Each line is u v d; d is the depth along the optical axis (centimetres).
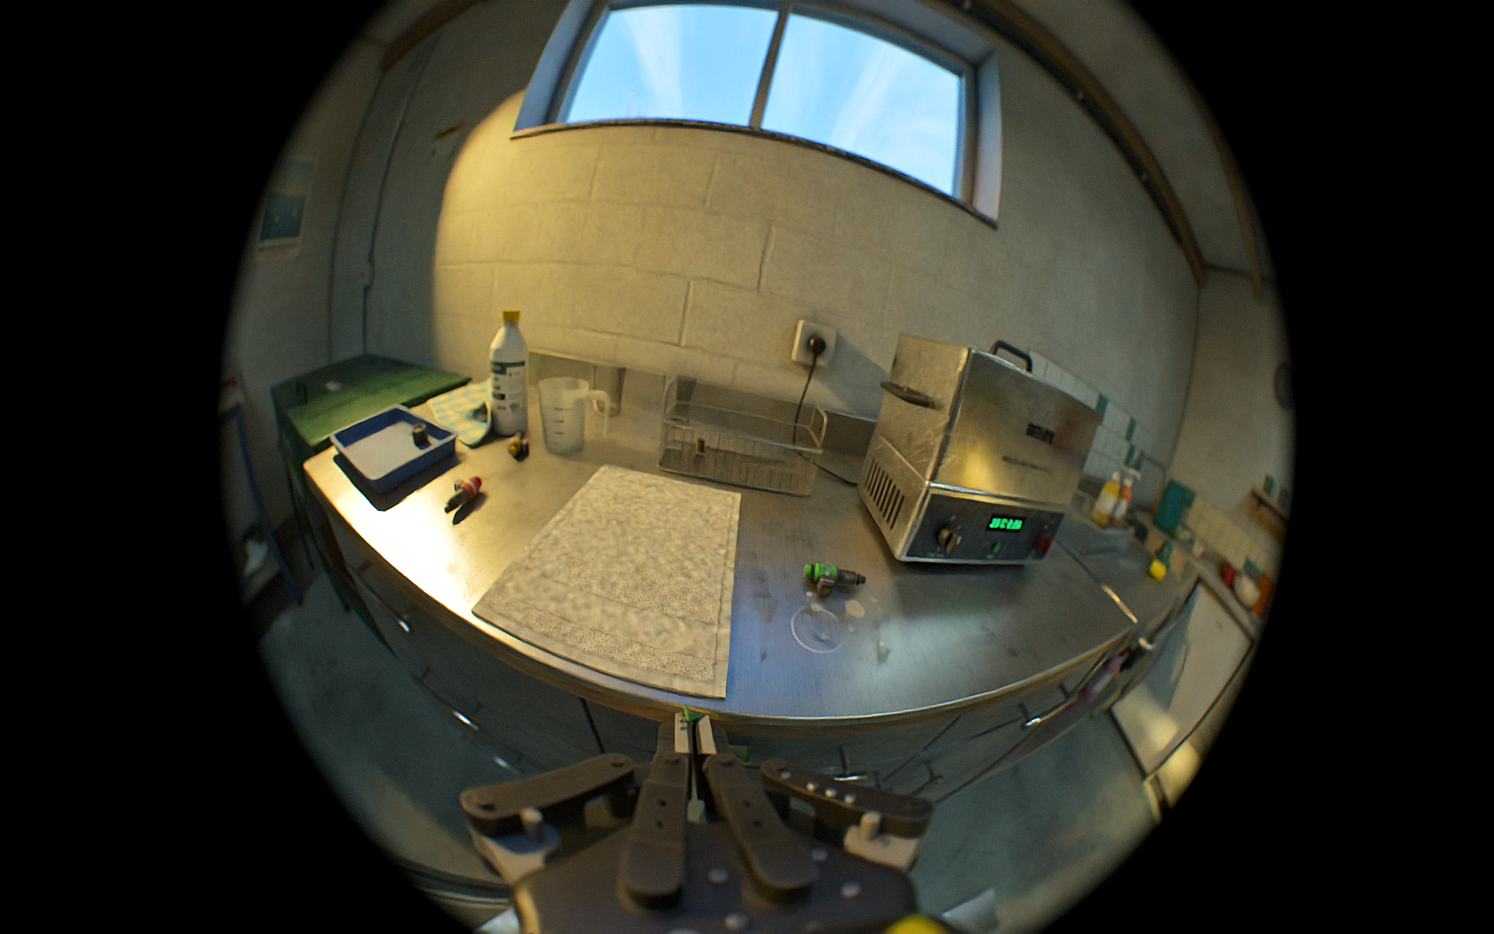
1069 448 33.4
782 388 74.6
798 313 69.6
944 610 31.5
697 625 25.2
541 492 36.1
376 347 66.3
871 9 48.3
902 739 25.6
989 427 32.4
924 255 65.0
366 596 23.3
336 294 54.9
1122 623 24.6
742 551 36.7
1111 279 61.6
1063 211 57.2
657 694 18.6
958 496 35.0
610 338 70.7
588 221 62.1
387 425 33.1
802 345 67.4
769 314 69.7
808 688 21.5
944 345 34.6
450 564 20.7
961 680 22.1
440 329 67.2
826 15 54.0
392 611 16.4
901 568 38.5
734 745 23.5
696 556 33.4
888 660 24.7
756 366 73.1
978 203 68.1
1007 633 27.5
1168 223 43.9
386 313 63.0
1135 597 30.5
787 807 6.5
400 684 41.0
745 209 62.7
